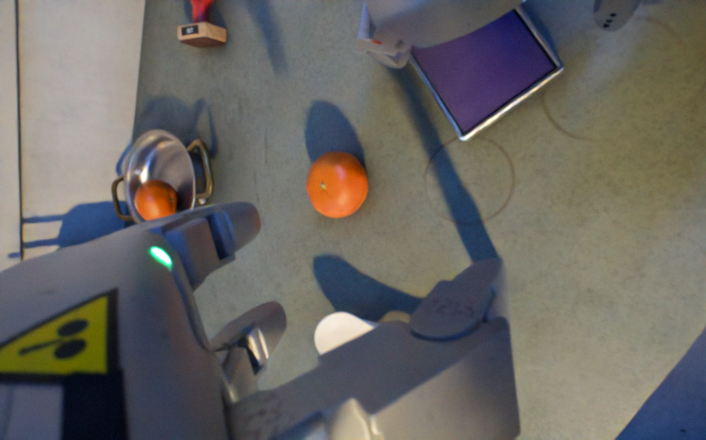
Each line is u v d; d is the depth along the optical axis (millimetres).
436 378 58
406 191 263
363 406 54
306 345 343
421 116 249
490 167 228
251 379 139
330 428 55
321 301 325
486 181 230
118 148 480
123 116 467
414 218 262
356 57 273
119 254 67
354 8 268
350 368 64
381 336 72
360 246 293
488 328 68
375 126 271
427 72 230
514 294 229
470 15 110
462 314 74
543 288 219
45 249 463
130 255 67
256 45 331
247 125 351
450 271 252
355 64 274
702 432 871
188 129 407
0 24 335
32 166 413
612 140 191
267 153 340
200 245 118
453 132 238
